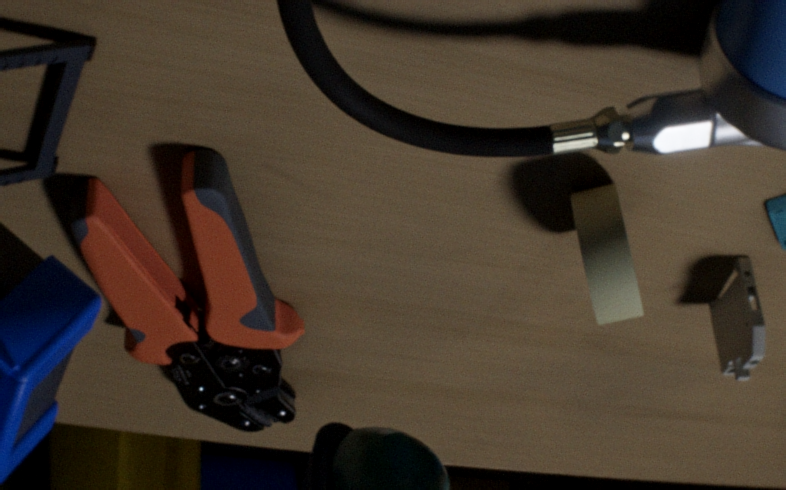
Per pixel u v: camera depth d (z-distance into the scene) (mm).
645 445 707
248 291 484
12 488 885
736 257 524
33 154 429
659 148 374
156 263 485
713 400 658
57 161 429
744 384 643
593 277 438
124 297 482
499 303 545
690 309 563
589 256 437
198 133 426
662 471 749
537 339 578
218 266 466
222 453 2133
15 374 296
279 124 425
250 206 467
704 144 376
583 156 452
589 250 437
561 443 694
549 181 465
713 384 639
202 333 537
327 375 597
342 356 580
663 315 566
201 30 380
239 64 396
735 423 690
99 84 399
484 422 659
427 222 484
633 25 390
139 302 486
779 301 562
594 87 417
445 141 361
